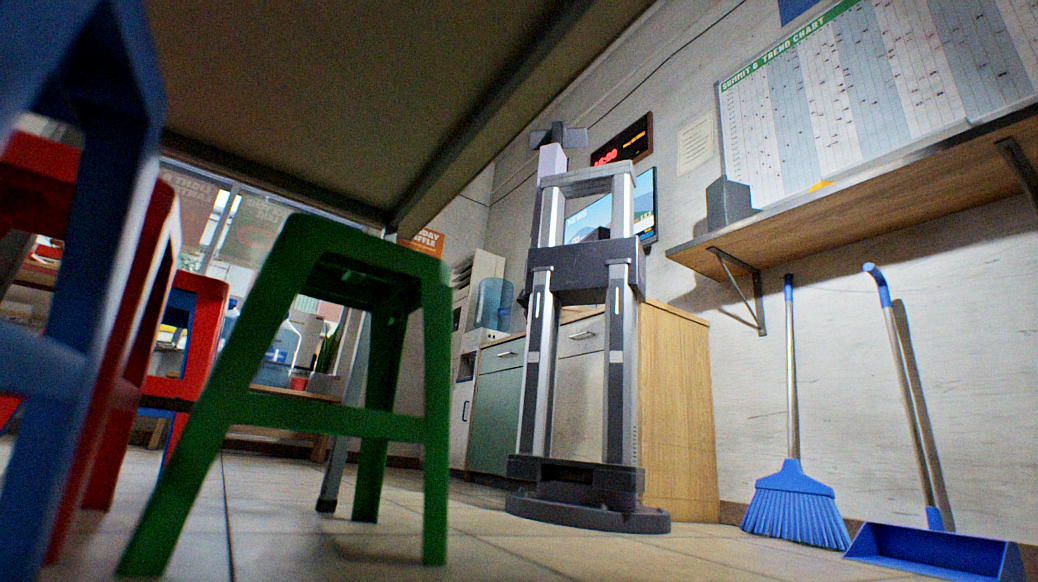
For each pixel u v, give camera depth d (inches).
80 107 16.25
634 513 43.10
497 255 153.33
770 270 67.94
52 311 15.60
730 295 72.54
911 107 57.30
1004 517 41.59
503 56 26.51
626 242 53.73
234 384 20.29
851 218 53.88
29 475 14.61
